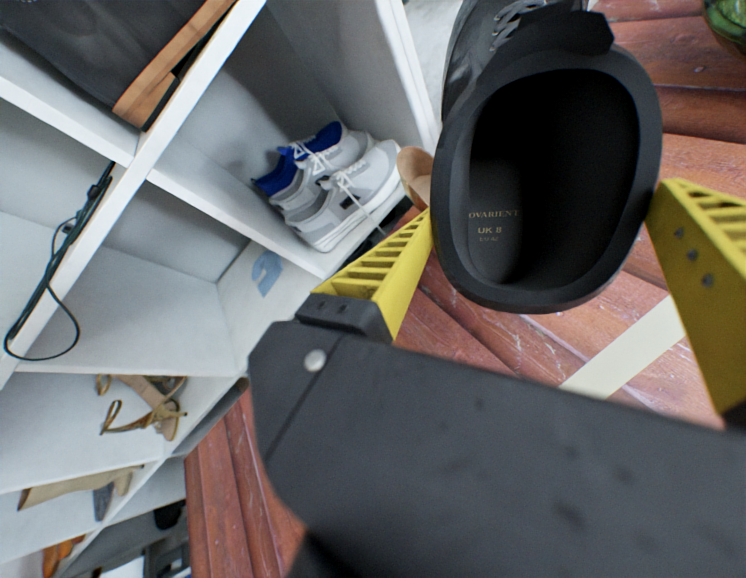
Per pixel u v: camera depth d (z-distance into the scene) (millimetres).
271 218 571
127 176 267
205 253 762
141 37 236
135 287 565
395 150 485
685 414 214
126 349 443
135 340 468
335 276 103
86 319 432
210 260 785
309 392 56
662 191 80
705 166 261
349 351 61
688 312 62
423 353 54
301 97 639
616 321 258
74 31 220
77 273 297
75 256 286
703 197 69
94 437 575
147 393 695
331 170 560
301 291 565
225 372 565
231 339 655
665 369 229
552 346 279
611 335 256
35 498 503
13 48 251
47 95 225
